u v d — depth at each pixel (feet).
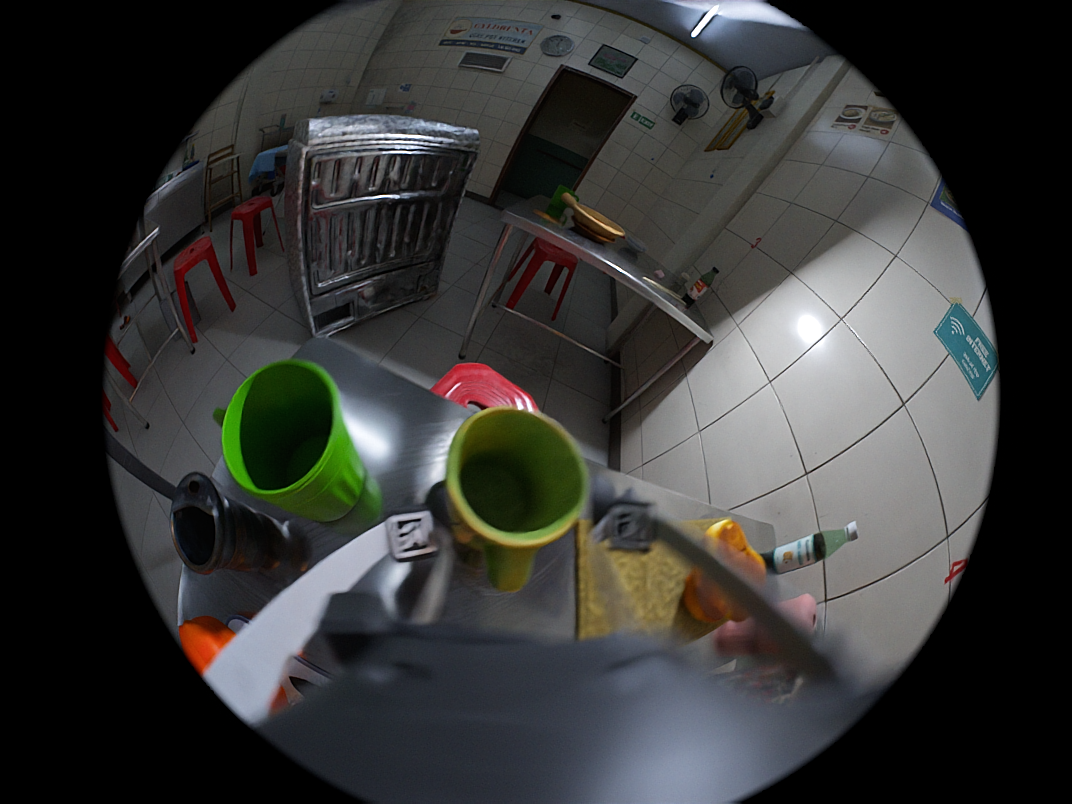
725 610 0.620
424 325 4.091
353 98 3.900
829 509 0.978
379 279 3.120
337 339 3.133
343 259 2.349
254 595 0.205
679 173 6.471
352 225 2.104
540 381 4.576
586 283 7.978
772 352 2.006
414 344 3.790
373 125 1.241
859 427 0.945
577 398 4.754
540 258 4.608
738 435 2.117
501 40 2.952
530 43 3.146
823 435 1.249
